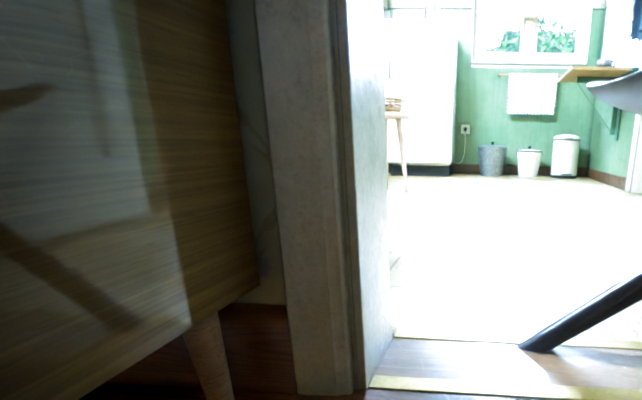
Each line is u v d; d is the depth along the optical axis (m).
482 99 4.258
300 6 0.404
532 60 4.086
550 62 4.074
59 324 0.260
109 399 0.528
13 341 0.233
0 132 0.219
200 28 0.373
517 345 0.691
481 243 1.393
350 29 0.430
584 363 0.643
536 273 1.084
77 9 0.257
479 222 1.759
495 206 2.212
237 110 0.437
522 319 0.799
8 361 0.231
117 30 0.289
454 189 2.972
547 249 1.333
